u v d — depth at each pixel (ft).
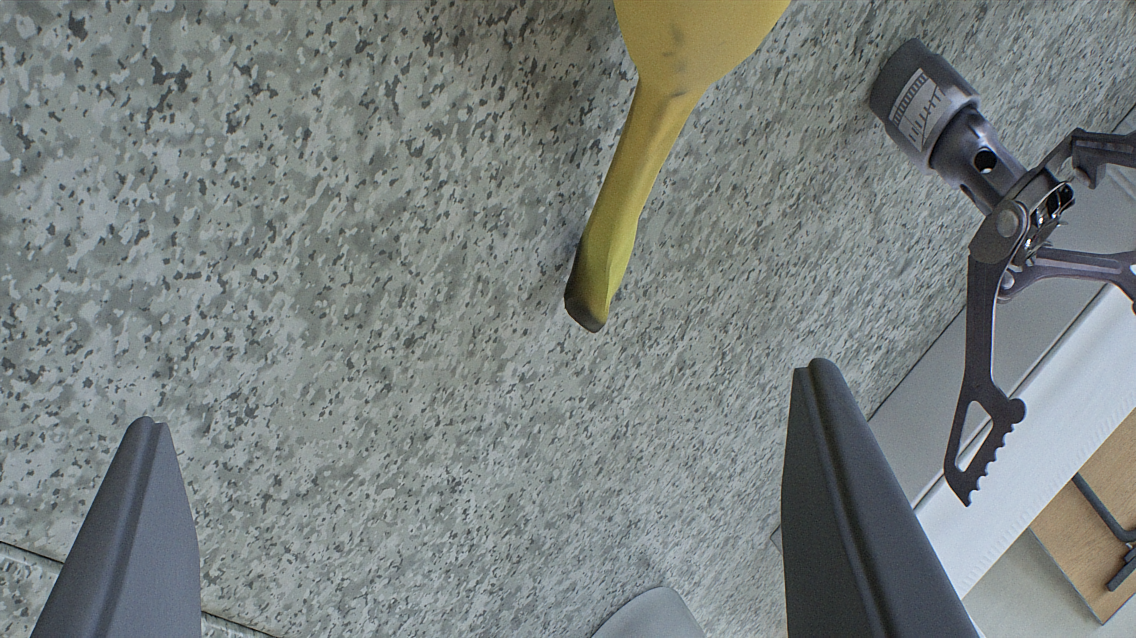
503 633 1.021
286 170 0.541
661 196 0.744
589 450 0.903
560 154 0.656
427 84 0.561
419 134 0.579
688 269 0.823
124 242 0.511
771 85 0.742
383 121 0.559
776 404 1.074
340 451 0.705
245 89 0.499
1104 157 0.715
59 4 0.426
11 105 0.439
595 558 1.041
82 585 0.262
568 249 0.718
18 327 0.505
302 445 0.679
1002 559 11.004
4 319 0.498
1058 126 1.069
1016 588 10.904
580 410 0.855
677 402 0.945
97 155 0.475
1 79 0.431
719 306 0.886
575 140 0.656
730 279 0.869
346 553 0.782
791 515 0.292
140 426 0.293
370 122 0.554
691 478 1.061
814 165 0.839
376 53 0.530
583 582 1.059
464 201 0.631
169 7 0.454
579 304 0.713
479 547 0.893
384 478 0.753
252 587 0.739
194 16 0.463
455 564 0.886
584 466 0.915
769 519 1.262
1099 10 0.968
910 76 0.797
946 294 1.163
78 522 0.604
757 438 1.097
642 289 0.801
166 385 0.581
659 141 0.625
